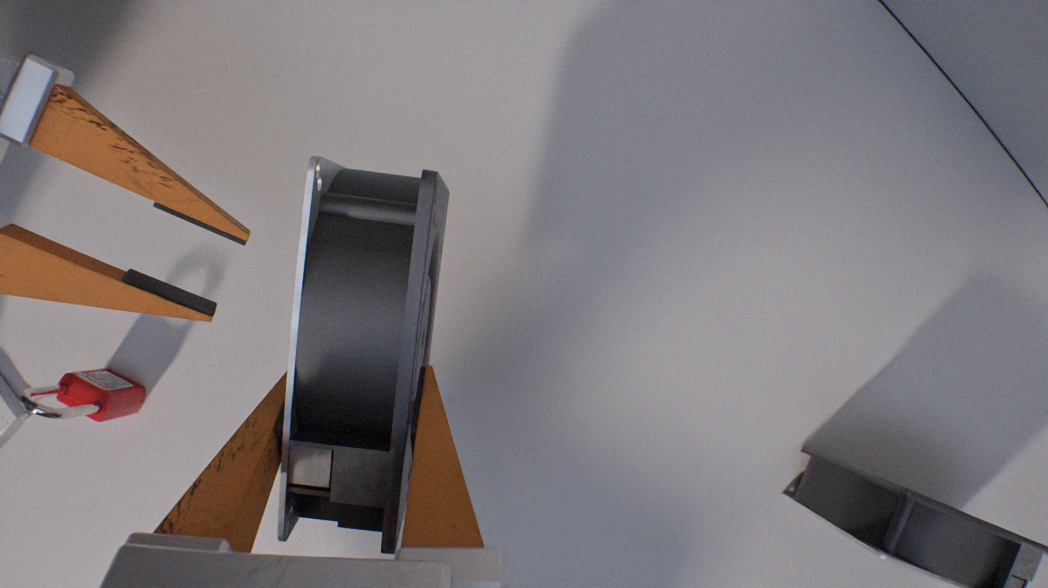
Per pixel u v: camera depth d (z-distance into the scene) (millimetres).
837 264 414
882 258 416
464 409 399
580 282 406
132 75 402
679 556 399
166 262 396
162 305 197
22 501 383
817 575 402
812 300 412
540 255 406
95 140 177
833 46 423
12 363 388
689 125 415
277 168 403
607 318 406
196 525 148
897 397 411
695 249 411
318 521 392
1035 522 411
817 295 412
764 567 401
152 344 393
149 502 387
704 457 404
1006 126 409
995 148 424
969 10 367
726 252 411
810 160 417
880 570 404
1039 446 414
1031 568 286
